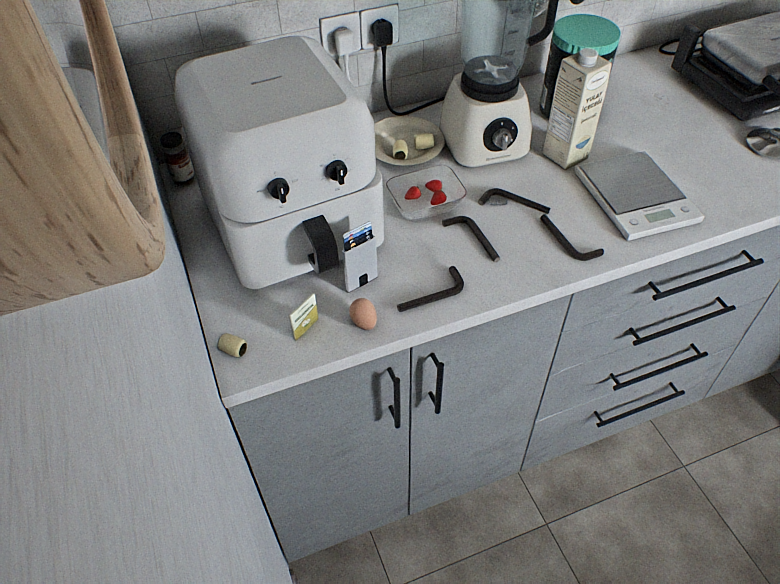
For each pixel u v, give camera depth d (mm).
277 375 1059
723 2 1673
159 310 570
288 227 1071
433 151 1395
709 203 1311
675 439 1978
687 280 1374
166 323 594
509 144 1352
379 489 1541
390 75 1457
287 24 1287
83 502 200
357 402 1227
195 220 1289
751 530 1802
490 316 1154
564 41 1344
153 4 1169
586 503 1853
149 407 368
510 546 1778
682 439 1978
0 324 176
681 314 1480
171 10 1187
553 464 1929
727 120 1485
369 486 1508
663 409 1880
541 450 1751
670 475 1905
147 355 421
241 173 965
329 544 1665
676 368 1699
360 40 1365
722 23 1724
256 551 815
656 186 1310
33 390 186
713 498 1860
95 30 278
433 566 1746
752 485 1884
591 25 1382
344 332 1113
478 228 1252
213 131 970
